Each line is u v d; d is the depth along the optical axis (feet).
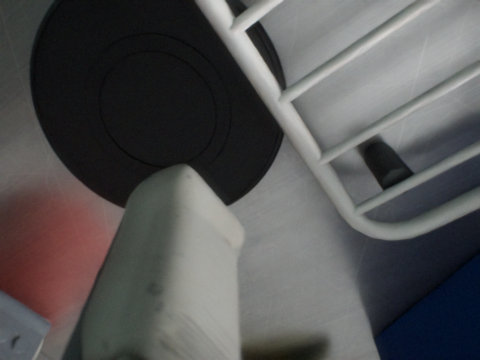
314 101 0.460
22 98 0.475
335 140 0.484
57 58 0.421
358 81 0.446
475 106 0.455
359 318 0.644
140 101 0.442
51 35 0.409
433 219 0.421
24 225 0.575
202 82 0.427
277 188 0.523
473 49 0.423
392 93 0.451
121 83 0.432
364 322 0.648
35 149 0.510
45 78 0.433
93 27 0.403
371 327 0.654
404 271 0.588
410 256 0.573
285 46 0.430
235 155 0.471
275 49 0.414
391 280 0.598
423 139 0.479
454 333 0.530
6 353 0.218
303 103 0.462
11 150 0.512
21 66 0.455
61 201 0.550
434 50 0.425
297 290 0.618
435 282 0.596
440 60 0.430
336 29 0.419
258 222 0.554
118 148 0.472
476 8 0.403
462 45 0.421
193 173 0.169
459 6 0.402
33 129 0.495
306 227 0.554
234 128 0.453
